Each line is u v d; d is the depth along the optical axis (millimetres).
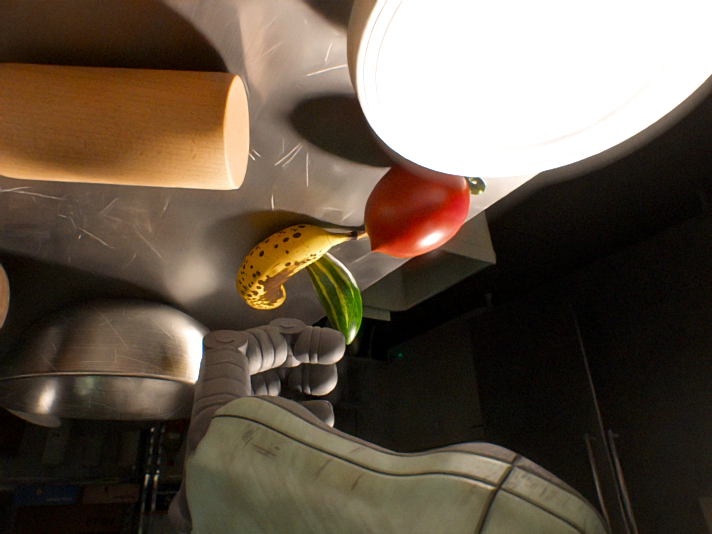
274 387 237
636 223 2248
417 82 191
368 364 3347
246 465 142
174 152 216
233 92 223
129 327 440
